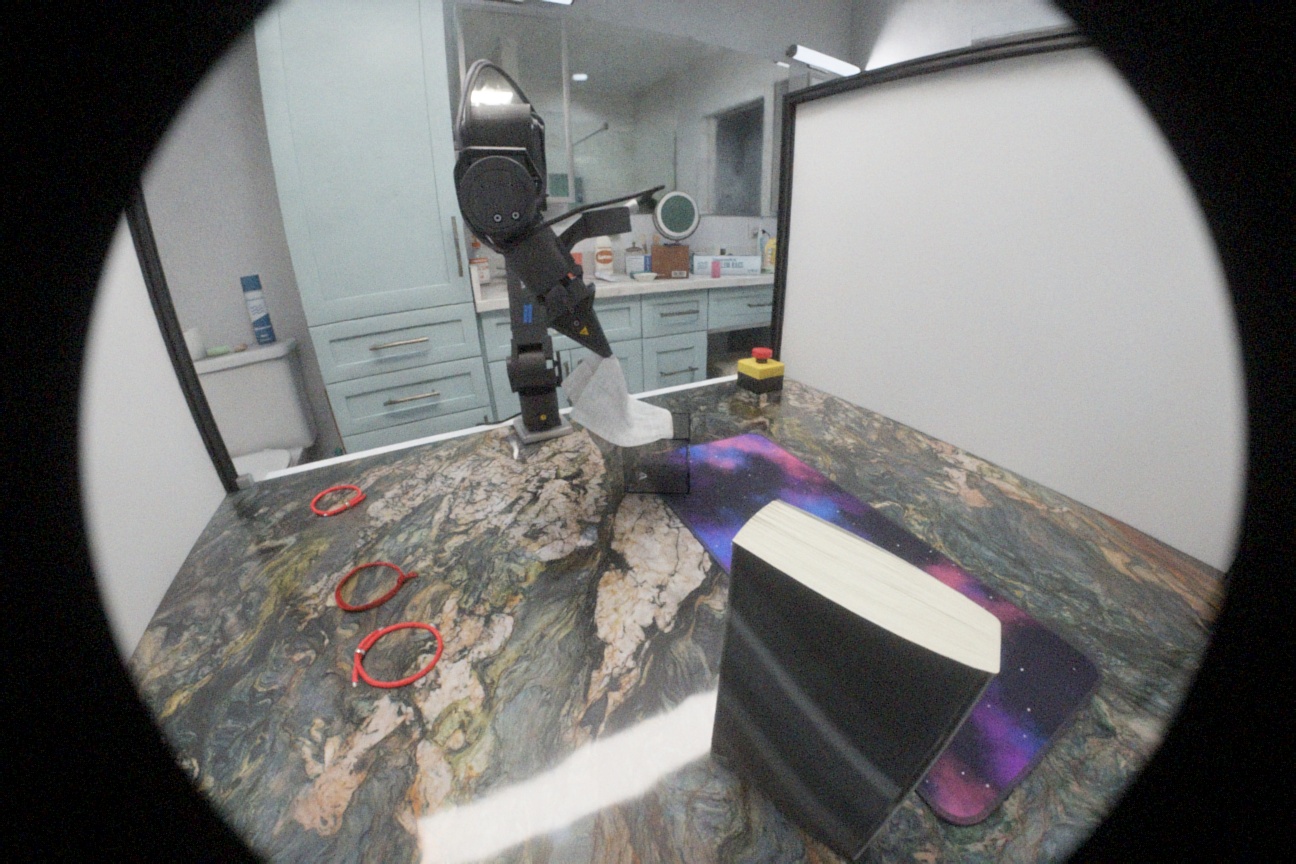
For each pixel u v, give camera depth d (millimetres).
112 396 329
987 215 515
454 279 1178
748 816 222
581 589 397
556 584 402
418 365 1215
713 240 2165
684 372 1681
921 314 643
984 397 583
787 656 183
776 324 918
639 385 1642
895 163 609
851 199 699
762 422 734
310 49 787
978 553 418
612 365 483
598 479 575
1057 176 425
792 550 182
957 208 548
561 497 537
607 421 484
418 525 483
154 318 417
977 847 189
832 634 160
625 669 319
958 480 551
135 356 374
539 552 444
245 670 290
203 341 1253
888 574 166
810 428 709
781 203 821
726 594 388
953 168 535
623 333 1528
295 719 260
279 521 481
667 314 1548
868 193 667
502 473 592
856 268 730
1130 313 396
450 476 585
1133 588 347
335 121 884
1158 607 321
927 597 153
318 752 241
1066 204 426
